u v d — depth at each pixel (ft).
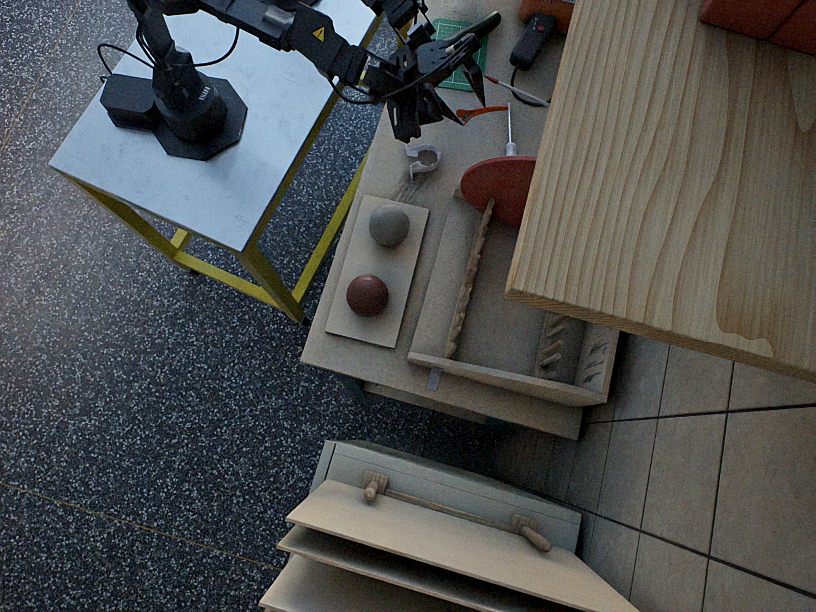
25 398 5.746
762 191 1.042
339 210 5.599
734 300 0.987
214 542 5.419
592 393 2.706
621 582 2.242
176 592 5.301
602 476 2.746
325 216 6.317
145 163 3.669
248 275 6.123
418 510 2.548
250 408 5.754
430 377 3.233
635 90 1.095
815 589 1.290
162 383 5.806
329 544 1.910
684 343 1.005
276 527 5.463
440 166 3.591
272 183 3.645
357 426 5.723
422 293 3.370
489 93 3.737
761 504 1.551
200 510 5.492
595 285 0.990
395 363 3.258
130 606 5.264
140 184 3.629
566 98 1.088
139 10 2.644
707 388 2.000
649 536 2.123
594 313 0.984
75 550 5.382
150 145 3.703
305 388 5.815
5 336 5.909
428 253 3.437
